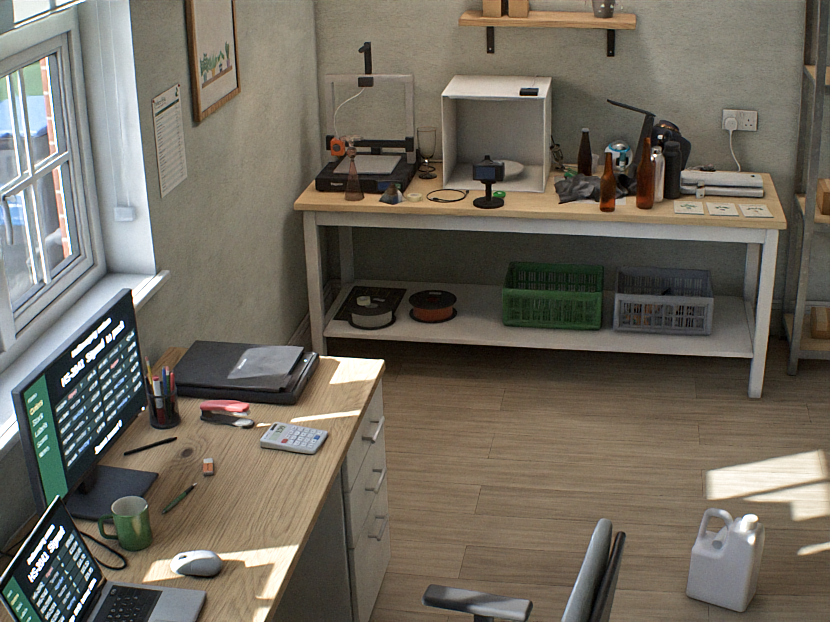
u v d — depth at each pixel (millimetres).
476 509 3769
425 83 4771
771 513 3658
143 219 3175
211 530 2418
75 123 3030
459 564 3487
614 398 4449
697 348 4384
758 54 4465
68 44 2947
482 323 4656
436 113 4816
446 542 3598
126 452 2711
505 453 4096
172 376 2821
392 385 4605
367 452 3045
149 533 2354
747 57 4479
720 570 3174
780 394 4420
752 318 4623
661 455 4041
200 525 2436
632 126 4687
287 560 2317
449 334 4568
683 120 4637
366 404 2958
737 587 3161
